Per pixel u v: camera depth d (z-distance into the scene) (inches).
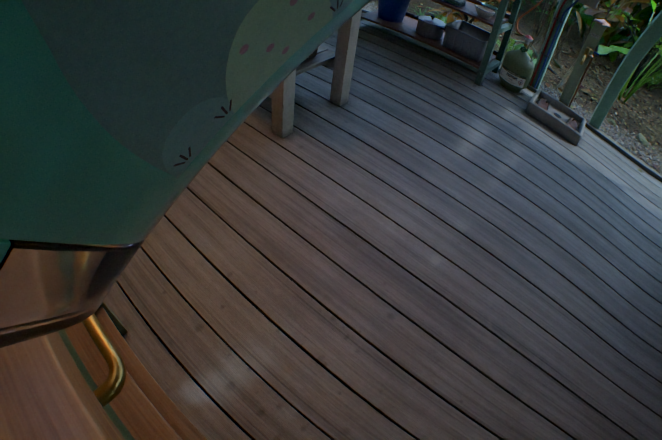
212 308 42.10
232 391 36.09
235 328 40.88
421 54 94.21
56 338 5.46
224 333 40.31
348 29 58.61
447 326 43.52
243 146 61.02
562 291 48.14
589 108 111.09
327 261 48.10
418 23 90.49
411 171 61.29
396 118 71.15
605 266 52.15
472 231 53.91
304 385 37.51
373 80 80.16
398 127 68.89
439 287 47.09
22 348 4.65
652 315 46.06
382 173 59.93
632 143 100.85
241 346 39.57
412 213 54.96
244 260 46.89
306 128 65.70
